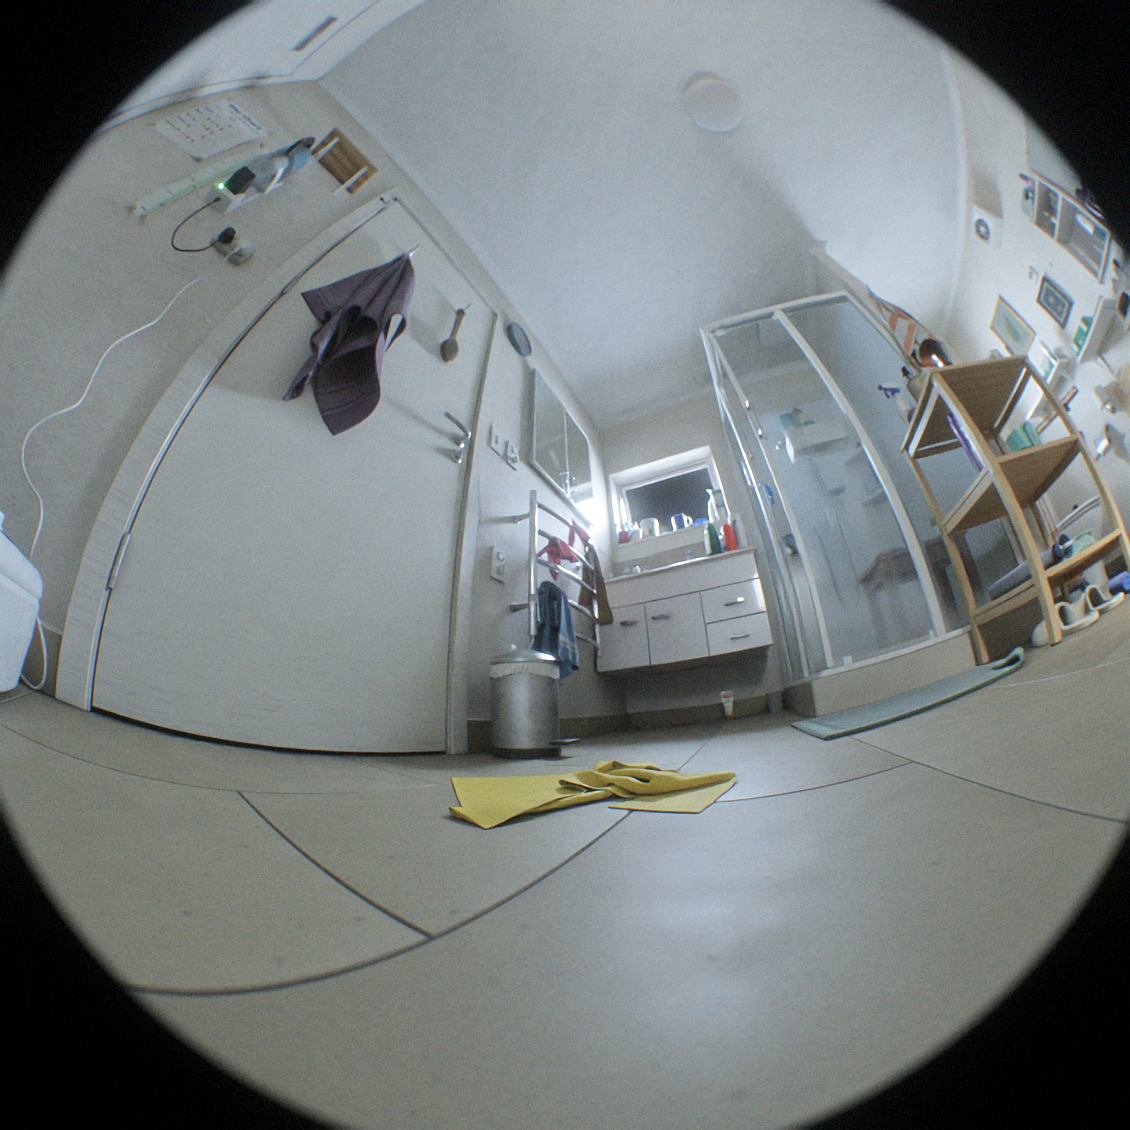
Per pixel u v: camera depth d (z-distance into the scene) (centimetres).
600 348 236.8
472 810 29.9
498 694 89.0
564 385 249.3
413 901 12.3
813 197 118.8
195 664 37.8
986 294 100.9
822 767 32.8
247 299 50.7
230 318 47.3
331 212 73.1
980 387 61.1
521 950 9.1
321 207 68.9
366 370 85.7
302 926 7.1
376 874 14.5
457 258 143.5
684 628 166.5
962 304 131.8
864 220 120.2
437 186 125.9
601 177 129.2
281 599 56.8
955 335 157.8
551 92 83.8
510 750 80.7
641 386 269.3
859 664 88.3
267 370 58.6
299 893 9.7
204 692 37.9
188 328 38.9
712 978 6.1
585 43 57.2
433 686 87.2
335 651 65.1
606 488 279.8
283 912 7.5
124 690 24.5
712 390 267.2
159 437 35.3
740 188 125.9
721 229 151.8
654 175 126.4
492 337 161.2
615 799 37.2
